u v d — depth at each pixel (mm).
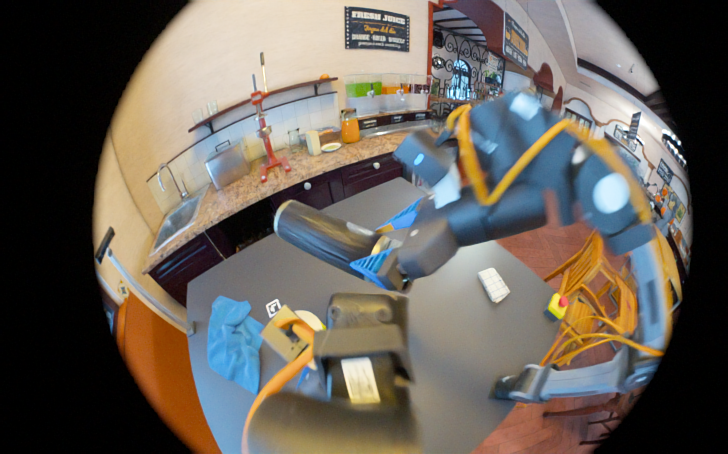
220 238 771
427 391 343
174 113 418
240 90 704
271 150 869
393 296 107
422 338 455
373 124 1268
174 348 404
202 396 179
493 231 137
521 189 114
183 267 558
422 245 148
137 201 382
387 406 50
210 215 611
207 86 512
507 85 2949
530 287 541
